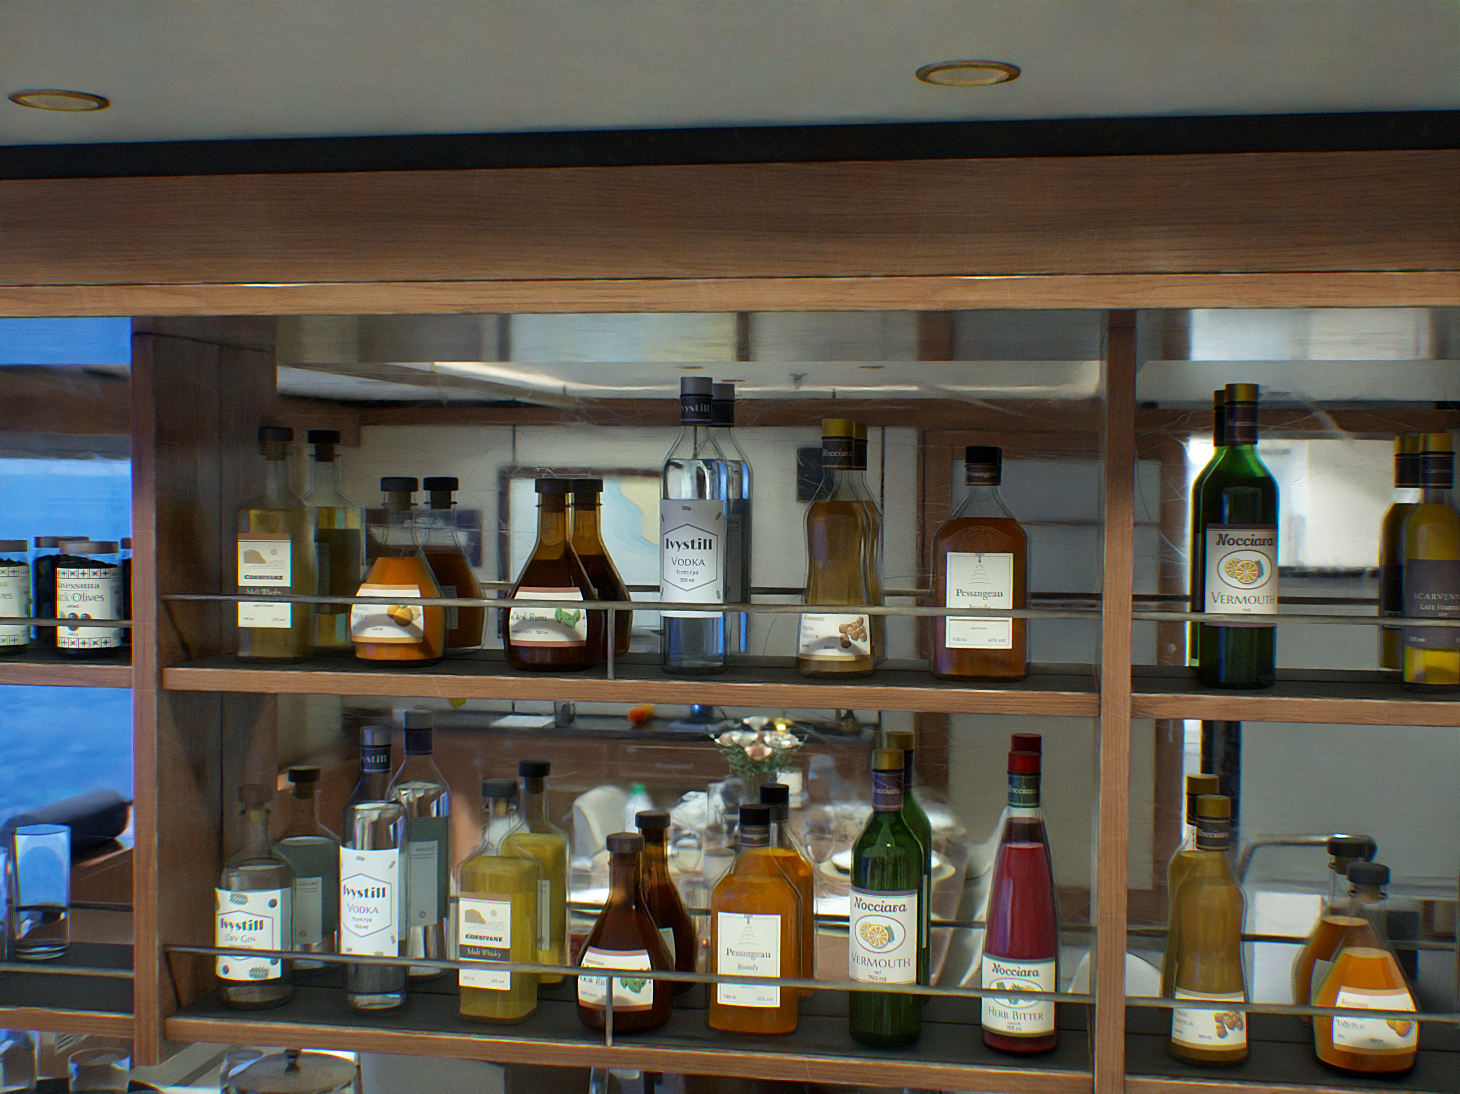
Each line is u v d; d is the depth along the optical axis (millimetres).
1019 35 1305
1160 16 1248
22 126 1677
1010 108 1563
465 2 1226
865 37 1315
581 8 1239
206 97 1542
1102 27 1280
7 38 1336
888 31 1296
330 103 1564
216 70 1438
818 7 1232
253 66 1423
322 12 1255
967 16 1252
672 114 1600
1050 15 1248
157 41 1342
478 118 1625
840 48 1349
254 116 1623
